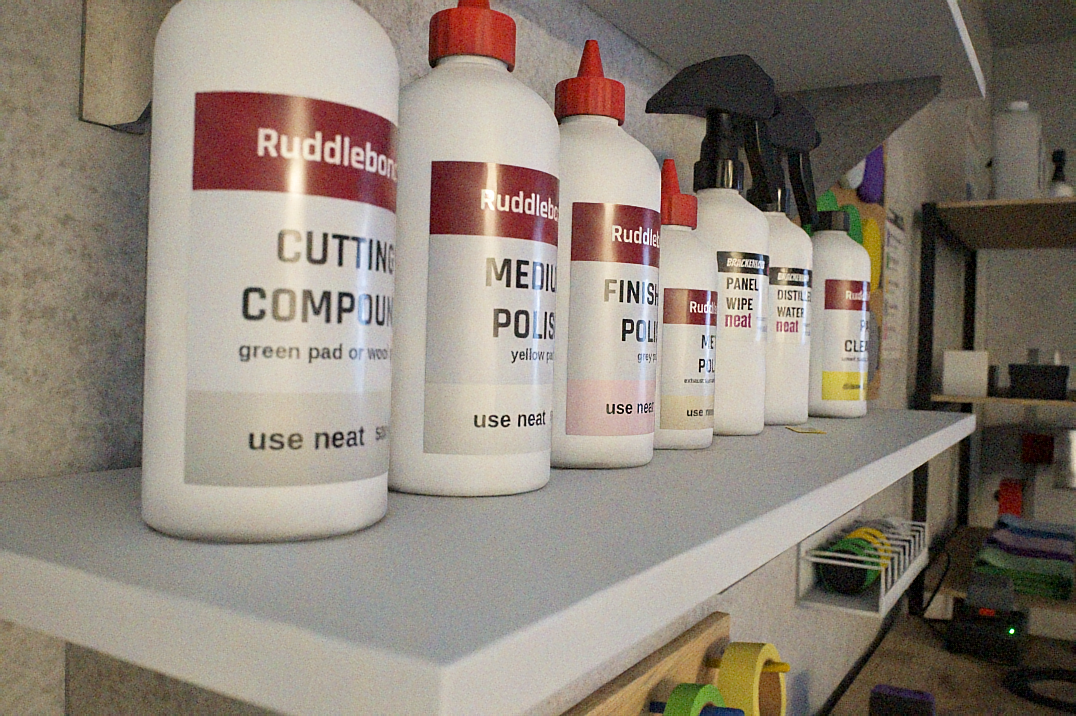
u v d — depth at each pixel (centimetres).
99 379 37.1
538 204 34.3
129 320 38.2
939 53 79.6
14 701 34.4
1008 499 315.2
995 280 362.0
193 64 24.6
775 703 93.6
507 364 33.5
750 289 60.5
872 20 72.3
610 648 21.5
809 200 75.3
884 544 144.0
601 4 70.9
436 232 33.0
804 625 134.4
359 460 26.2
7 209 33.7
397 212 33.8
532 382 34.3
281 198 24.5
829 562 127.2
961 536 261.4
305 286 24.8
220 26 24.4
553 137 35.1
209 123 24.4
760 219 61.2
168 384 25.0
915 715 113.4
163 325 25.1
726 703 87.7
